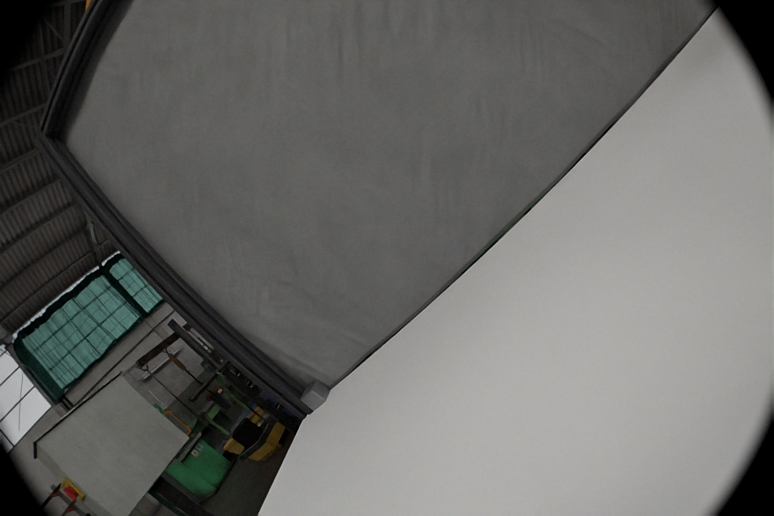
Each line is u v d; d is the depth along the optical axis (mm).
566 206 278
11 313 7111
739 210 106
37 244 7325
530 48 301
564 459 111
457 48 311
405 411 248
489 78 317
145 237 431
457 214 369
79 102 383
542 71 308
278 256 412
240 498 2927
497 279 293
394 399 279
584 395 127
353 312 421
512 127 328
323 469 274
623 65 285
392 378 318
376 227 382
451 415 198
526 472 121
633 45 278
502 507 115
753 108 123
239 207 397
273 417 1409
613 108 305
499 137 333
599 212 222
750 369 68
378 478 201
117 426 943
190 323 423
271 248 410
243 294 435
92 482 731
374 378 357
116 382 1060
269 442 3212
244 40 335
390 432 240
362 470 225
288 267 415
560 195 306
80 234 8984
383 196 373
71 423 809
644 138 229
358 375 409
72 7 4532
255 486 2888
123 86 365
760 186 100
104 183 414
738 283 90
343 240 391
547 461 117
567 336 165
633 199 194
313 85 344
